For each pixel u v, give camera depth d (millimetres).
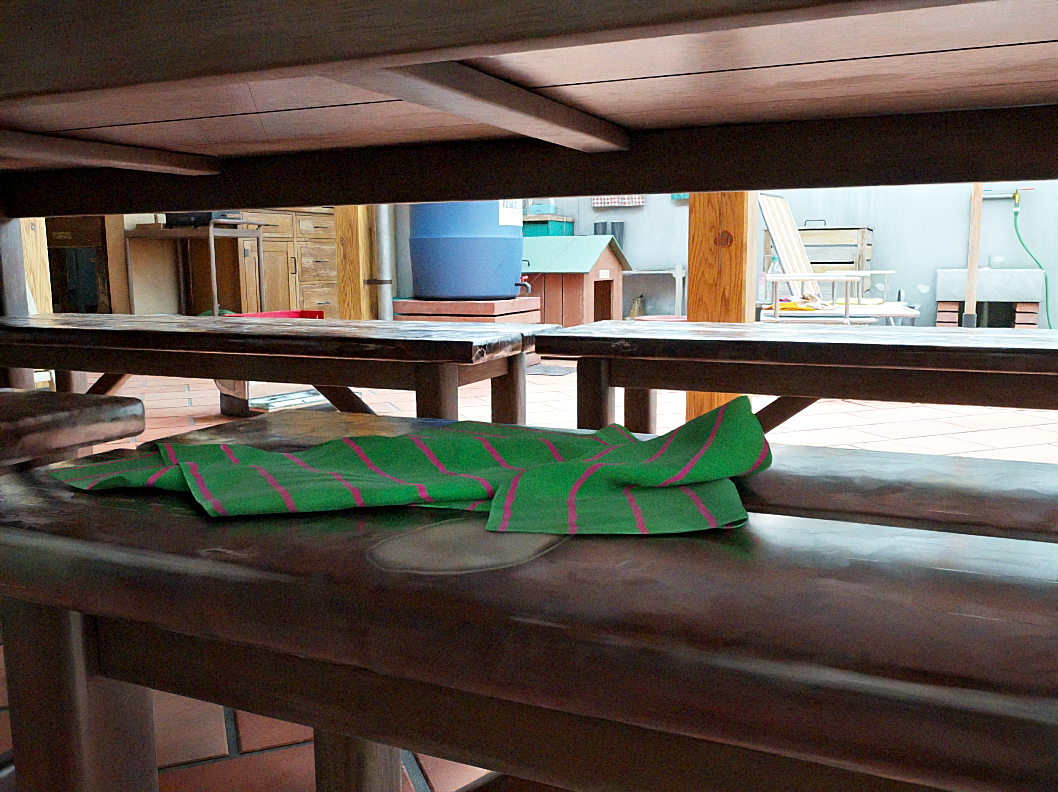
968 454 2600
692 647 278
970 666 257
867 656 264
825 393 1257
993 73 966
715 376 1316
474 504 426
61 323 1711
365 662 326
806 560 348
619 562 348
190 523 404
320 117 1225
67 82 504
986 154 1208
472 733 352
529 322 4730
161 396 3848
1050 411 3278
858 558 350
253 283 5544
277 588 339
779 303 4008
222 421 3240
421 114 1207
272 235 5668
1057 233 5796
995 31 786
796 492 447
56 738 430
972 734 246
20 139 1317
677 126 1345
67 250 8547
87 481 471
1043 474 479
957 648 269
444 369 1325
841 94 1085
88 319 1821
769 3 352
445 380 1328
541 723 339
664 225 6808
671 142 1372
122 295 5260
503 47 410
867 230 5707
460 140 1483
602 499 427
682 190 1376
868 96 1104
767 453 448
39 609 423
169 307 5513
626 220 6920
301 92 1044
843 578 328
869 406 3442
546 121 1078
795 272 4760
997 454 2596
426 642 314
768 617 294
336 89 1027
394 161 1568
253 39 450
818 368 1256
